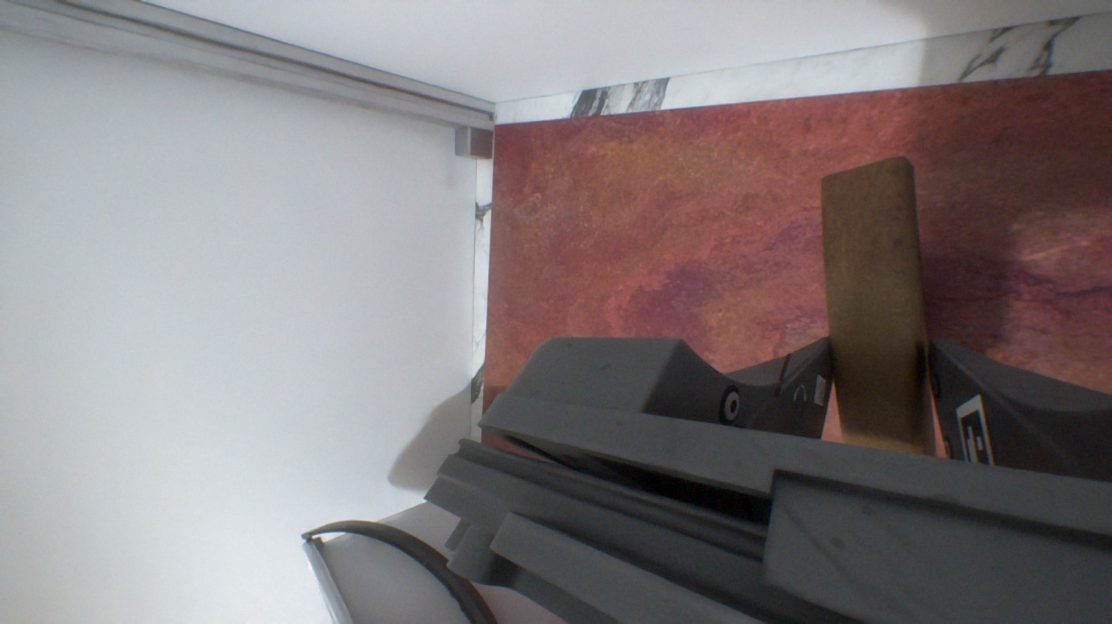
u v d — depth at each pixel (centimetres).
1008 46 14.8
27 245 23.1
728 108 22.1
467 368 53.1
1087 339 15.5
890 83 17.3
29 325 24.7
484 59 23.9
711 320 26.5
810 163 20.1
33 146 21.6
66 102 21.7
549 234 35.2
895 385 10.2
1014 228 16.0
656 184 26.5
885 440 10.8
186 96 24.5
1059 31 13.9
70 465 29.4
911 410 10.1
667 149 25.3
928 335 18.8
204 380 32.6
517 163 35.5
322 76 26.8
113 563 34.7
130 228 25.6
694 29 17.3
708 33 17.6
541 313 39.3
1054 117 14.5
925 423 10.6
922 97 16.7
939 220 17.4
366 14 19.1
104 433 29.8
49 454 28.3
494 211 39.9
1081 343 15.6
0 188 21.6
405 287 41.0
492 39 20.7
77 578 33.3
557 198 33.3
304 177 30.6
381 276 38.7
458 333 49.0
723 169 23.2
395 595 31.2
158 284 27.9
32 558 30.5
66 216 23.6
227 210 28.5
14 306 23.9
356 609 29.6
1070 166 14.6
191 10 20.8
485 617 30.9
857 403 10.9
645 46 19.7
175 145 25.2
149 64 23.0
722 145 22.9
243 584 45.2
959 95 16.0
